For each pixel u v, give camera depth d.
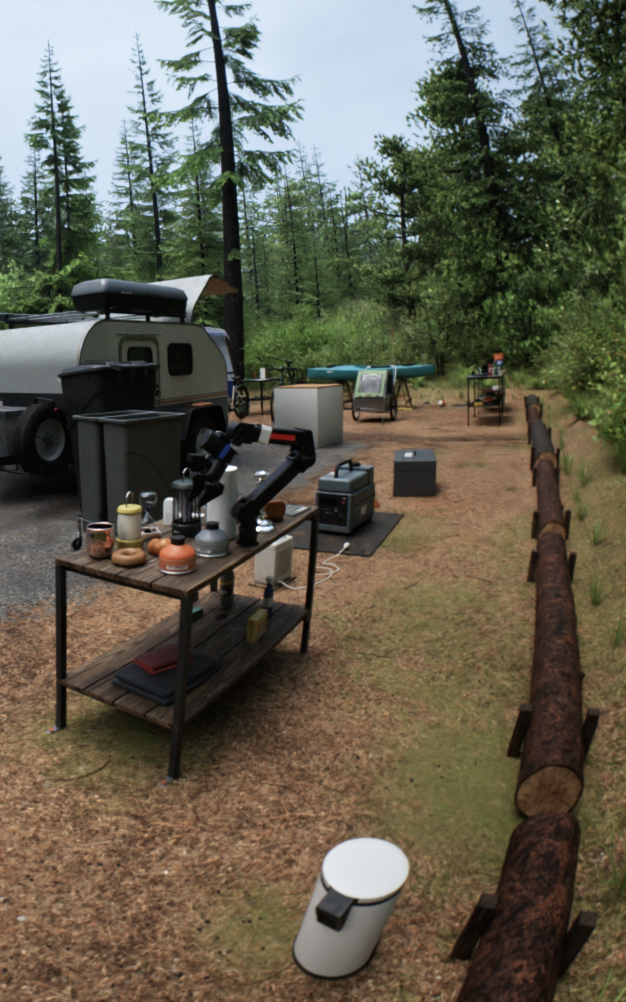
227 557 1.627
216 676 1.637
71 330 5.537
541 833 0.586
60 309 22.793
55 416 5.057
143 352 6.692
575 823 0.563
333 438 7.168
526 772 0.814
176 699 1.401
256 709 1.681
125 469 3.398
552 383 9.264
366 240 40.650
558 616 1.393
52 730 1.702
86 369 4.506
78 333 5.416
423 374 10.347
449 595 2.197
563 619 1.362
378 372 9.059
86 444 3.726
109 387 4.482
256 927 0.766
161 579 1.507
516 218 14.023
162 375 6.078
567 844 0.518
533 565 2.050
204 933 0.784
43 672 2.140
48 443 5.061
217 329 14.080
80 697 1.922
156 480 3.480
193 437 6.044
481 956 0.405
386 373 9.307
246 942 0.731
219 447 1.708
